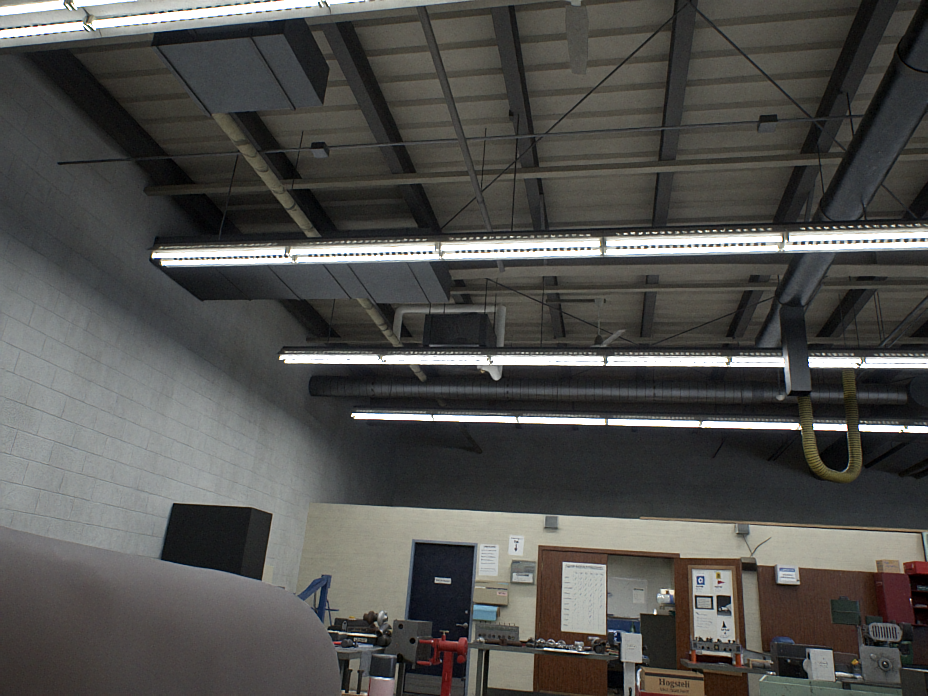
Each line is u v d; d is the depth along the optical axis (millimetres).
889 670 4056
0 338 5450
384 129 5983
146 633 799
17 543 723
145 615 810
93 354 6430
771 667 6245
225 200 7835
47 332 5904
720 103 5797
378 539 10620
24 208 5670
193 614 902
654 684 4276
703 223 7454
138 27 3451
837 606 4325
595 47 5334
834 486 13698
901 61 3733
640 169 6134
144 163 6739
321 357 7894
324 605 9642
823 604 9145
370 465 13848
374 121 5891
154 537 7294
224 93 4446
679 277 8744
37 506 5804
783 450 13241
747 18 4964
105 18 3466
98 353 6492
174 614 864
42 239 5850
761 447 14218
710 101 5786
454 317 8204
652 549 9834
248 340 9178
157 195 7155
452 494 15071
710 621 9094
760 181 6760
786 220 6827
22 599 654
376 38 5415
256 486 9393
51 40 3563
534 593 9920
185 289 7818
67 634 686
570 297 9423
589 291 8492
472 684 9647
